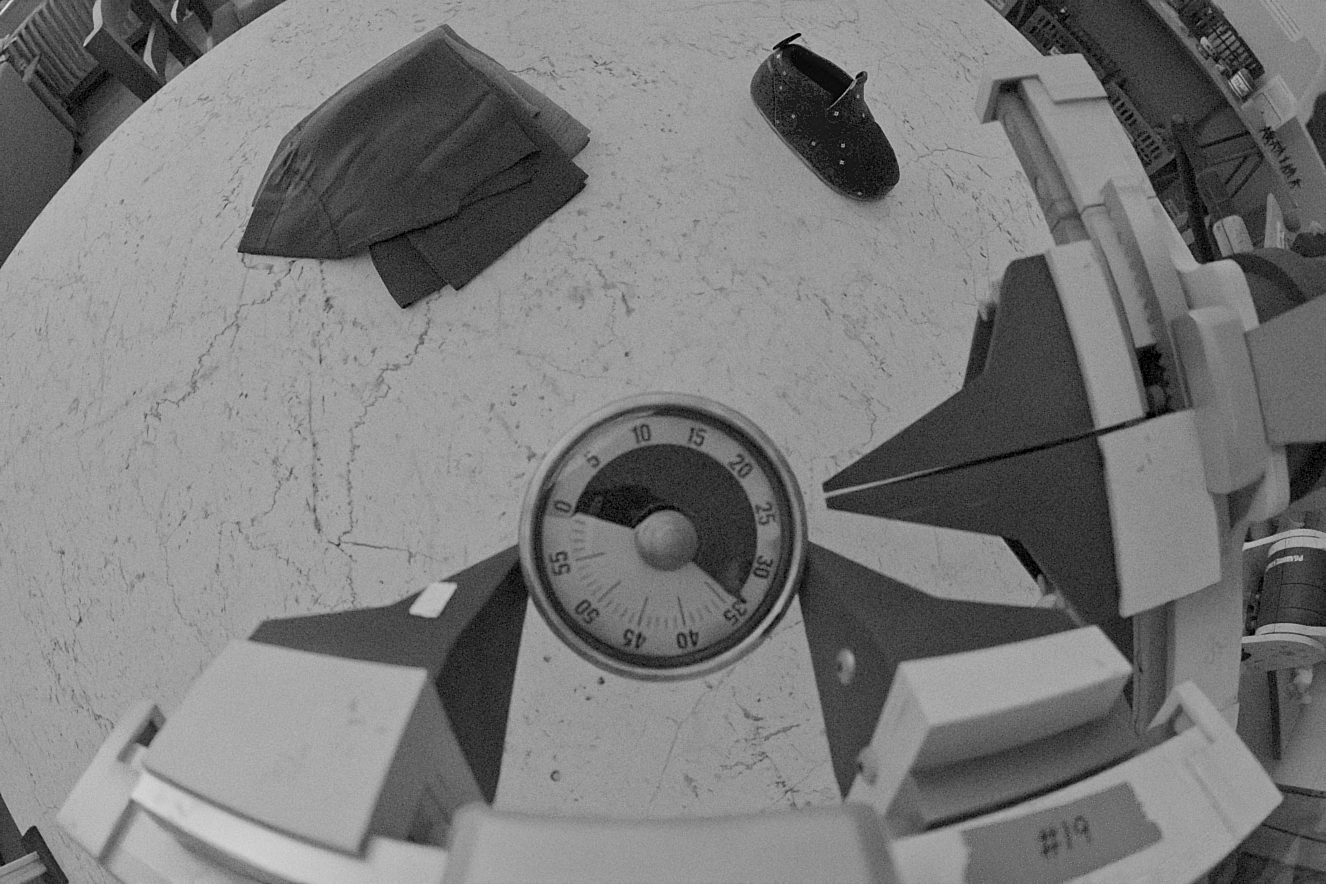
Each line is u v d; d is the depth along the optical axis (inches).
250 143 10.02
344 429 9.39
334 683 2.20
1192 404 2.93
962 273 12.46
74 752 6.08
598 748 9.13
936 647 2.69
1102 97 3.33
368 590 8.95
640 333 10.70
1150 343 3.35
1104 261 3.46
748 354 10.99
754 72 12.69
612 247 10.96
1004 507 3.69
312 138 9.46
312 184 9.60
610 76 11.90
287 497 8.94
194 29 44.33
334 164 9.58
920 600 3.28
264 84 10.38
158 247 9.10
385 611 3.06
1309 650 5.01
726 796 9.29
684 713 9.50
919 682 2.34
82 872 4.76
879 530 10.77
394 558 9.15
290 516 8.89
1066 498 3.39
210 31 27.21
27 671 6.02
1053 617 2.79
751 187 11.82
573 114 11.49
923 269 12.23
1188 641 3.11
